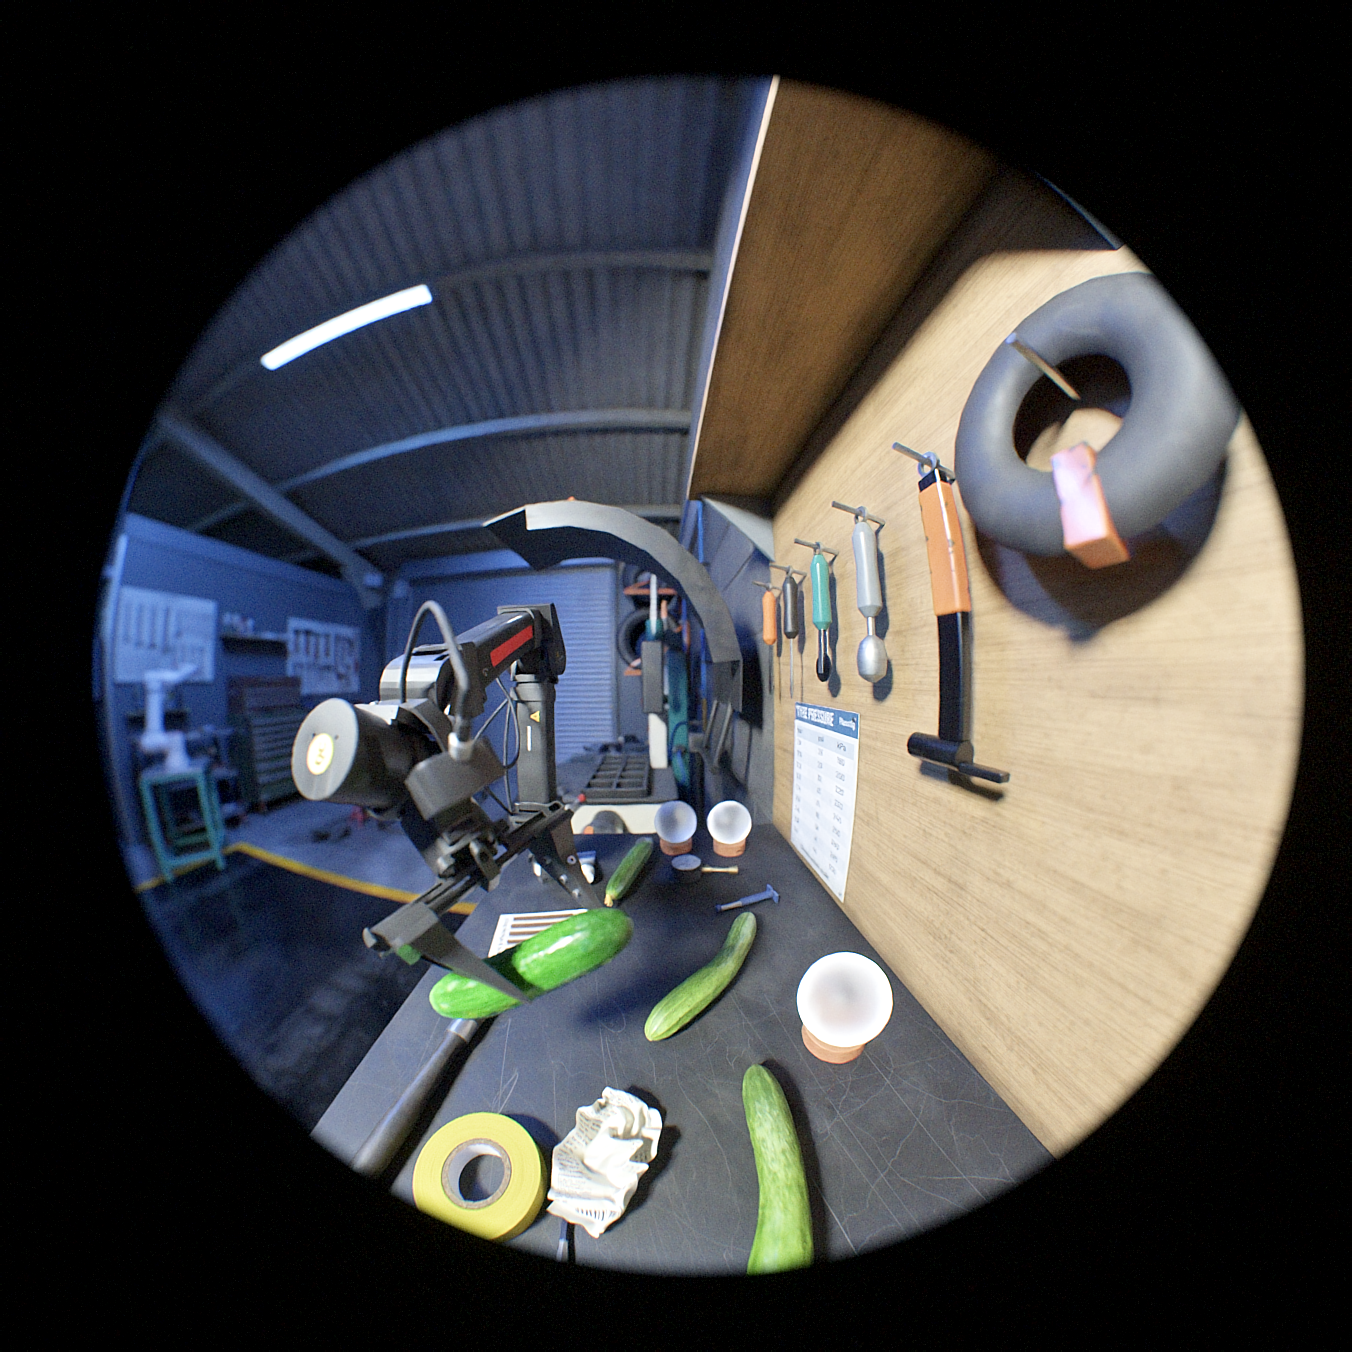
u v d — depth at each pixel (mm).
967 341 140
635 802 1016
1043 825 134
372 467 2032
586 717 3934
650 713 1095
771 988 248
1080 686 119
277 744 1641
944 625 193
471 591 3745
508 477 2628
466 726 130
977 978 148
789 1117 107
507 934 305
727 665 820
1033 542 108
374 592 3341
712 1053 178
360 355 1086
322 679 2520
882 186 81
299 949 613
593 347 1589
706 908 390
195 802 938
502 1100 113
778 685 635
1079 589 116
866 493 315
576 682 3921
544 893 402
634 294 1266
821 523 428
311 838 1374
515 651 348
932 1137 75
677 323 1481
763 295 201
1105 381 67
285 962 521
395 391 1445
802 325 232
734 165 474
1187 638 61
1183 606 62
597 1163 79
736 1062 168
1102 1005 60
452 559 3475
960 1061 123
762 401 356
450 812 164
